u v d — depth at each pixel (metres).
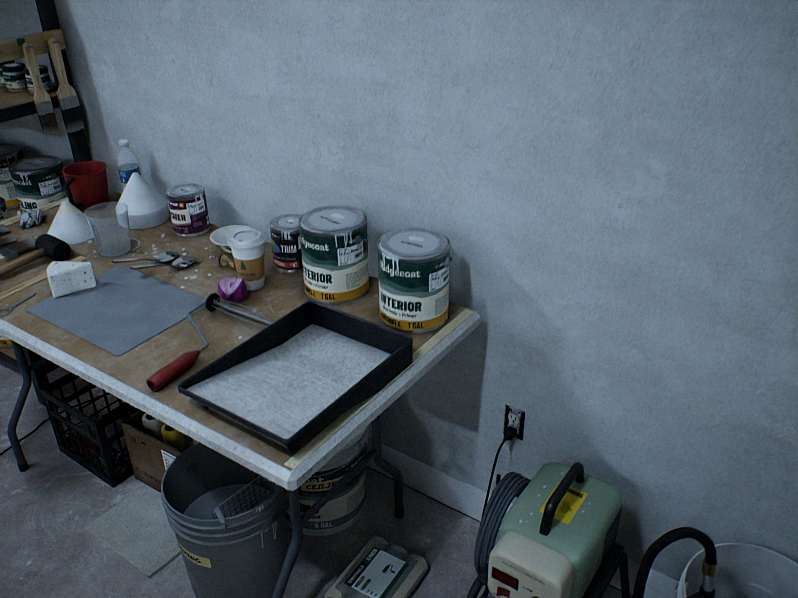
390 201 1.908
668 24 1.351
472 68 1.614
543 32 1.490
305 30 1.831
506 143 1.644
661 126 1.435
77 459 2.438
